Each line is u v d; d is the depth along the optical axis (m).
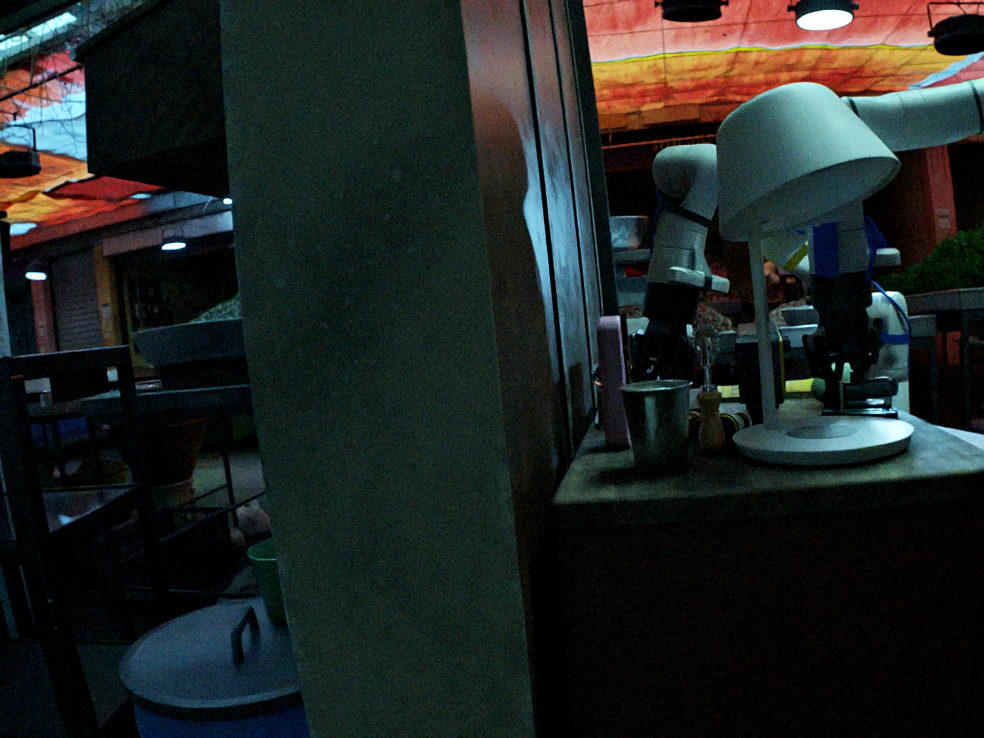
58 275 8.358
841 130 0.598
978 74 4.782
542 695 0.641
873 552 0.582
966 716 0.573
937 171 5.829
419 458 0.594
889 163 0.631
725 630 0.620
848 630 0.594
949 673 0.574
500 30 0.712
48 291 8.353
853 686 0.597
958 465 0.564
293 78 0.584
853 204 0.731
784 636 0.608
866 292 0.783
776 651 0.611
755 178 0.626
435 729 0.621
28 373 1.341
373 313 0.590
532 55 0.893
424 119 0.562
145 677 0.894
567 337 1.021
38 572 1.297
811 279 0.819
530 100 0.875
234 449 6.551
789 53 4.421
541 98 0.985
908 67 4.671
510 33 0.773
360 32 0.566
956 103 0.690
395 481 0.602
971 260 1.893
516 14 0.833
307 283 0.601
